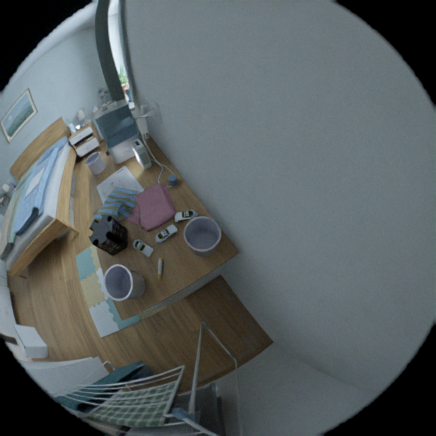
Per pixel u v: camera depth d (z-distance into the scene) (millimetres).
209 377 644
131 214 429
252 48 69
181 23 78
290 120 98
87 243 1147
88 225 1250
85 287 916
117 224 351
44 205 799
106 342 697
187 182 502
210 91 153
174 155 473
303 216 143
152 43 155
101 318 802
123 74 1024
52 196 893
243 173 203
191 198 474
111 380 289
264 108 111
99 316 807
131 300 308
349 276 106
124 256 368
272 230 211
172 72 187
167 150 525
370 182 62
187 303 972
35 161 1155
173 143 413
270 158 145
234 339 831
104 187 497
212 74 128
